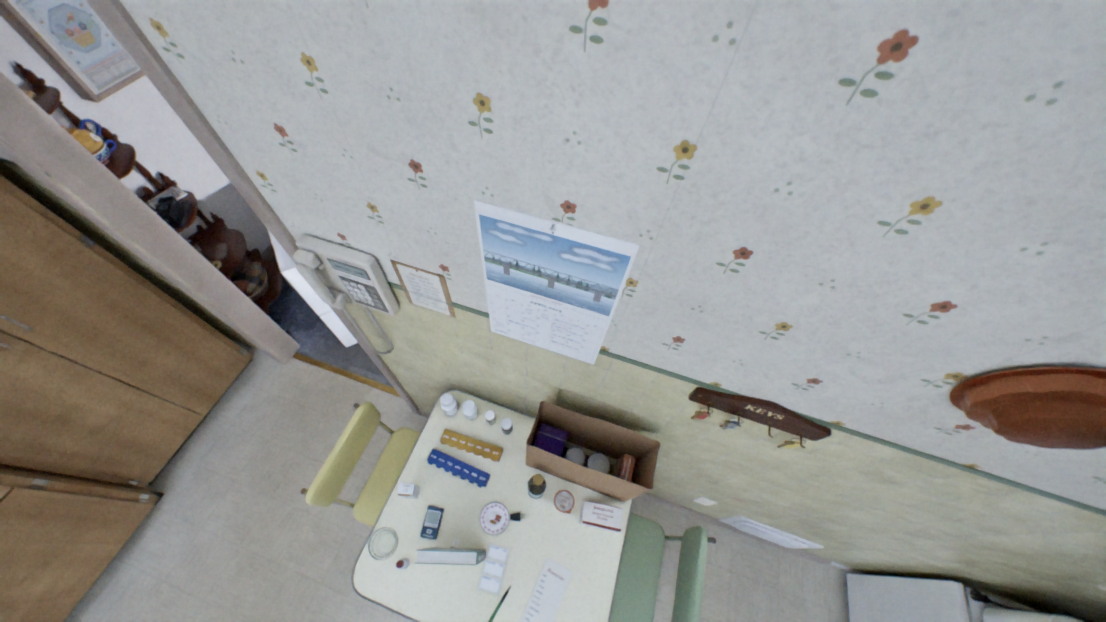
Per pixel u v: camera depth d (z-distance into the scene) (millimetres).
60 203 1337
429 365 1432
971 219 407
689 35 359
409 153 599
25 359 1319
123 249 1534
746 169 444
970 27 297
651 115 430
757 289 587
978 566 1224
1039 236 398
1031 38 291
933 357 580
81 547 1571
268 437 2110
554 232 628
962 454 759
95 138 1548
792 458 1034
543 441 1202
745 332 678
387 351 1364
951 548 1178
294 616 1713
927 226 428
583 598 1169
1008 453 708
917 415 707
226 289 1819
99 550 1641
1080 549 910
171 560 1806
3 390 1290
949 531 1078
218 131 715
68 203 1309
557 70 424
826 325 600
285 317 2506
